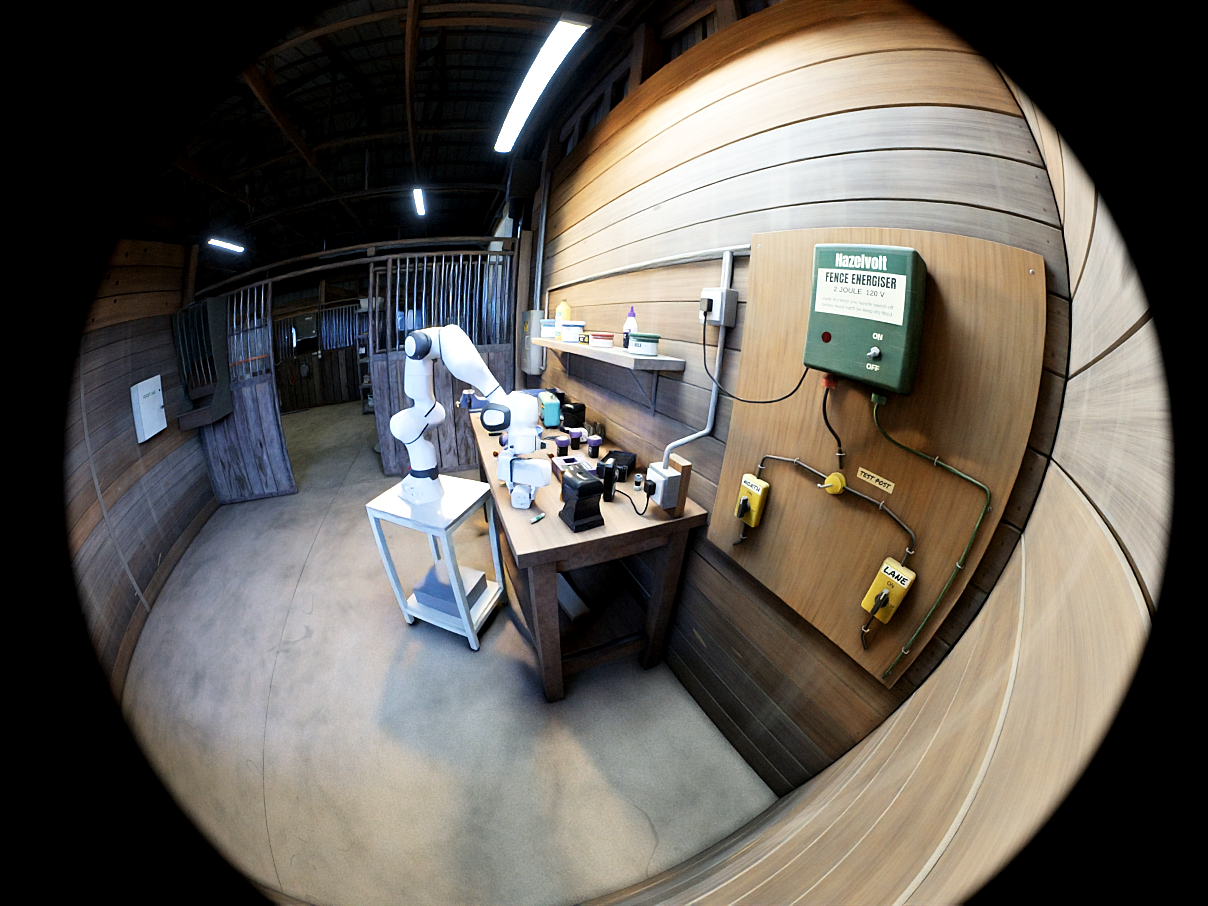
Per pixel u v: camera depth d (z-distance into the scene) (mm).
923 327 430
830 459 679
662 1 633
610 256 1464
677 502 1040
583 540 924
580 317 1867
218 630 901
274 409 2110
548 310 2396
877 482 578
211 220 1946
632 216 1242
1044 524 193
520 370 3146
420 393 1124
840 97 340
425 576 1539
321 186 3547
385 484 2874
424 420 1187
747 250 769
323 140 2370
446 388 2930
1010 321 262
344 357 5650
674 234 1038
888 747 309
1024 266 194
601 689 1336
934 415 447
